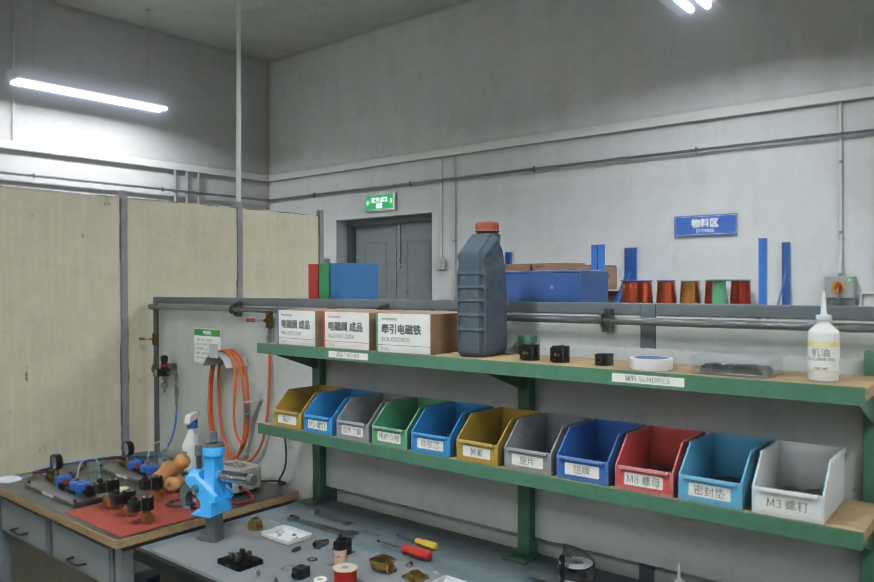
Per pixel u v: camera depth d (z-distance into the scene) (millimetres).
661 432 1763
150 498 2312
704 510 1485
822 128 4248
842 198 4186
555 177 5373
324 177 6930
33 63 5301
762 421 1661
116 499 2344
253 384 2925
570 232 5300
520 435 1865
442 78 6028
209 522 2144
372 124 6531
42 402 3053
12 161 5566
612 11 5075
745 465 1640
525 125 5530
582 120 5231
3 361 2934
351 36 6681
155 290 3450
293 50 7071
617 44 5055
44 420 3059
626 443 1667
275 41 6804
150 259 3430
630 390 1863
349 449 2132
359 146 6635
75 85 5470
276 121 7370
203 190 6865
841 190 4173
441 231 6032
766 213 4452
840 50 4182
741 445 1646
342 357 2146
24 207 2995
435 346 2015
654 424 1823
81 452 3180
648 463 1767
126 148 6277
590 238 5200
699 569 1753
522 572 1922
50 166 5786
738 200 4556
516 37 5573
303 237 4146
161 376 3355
